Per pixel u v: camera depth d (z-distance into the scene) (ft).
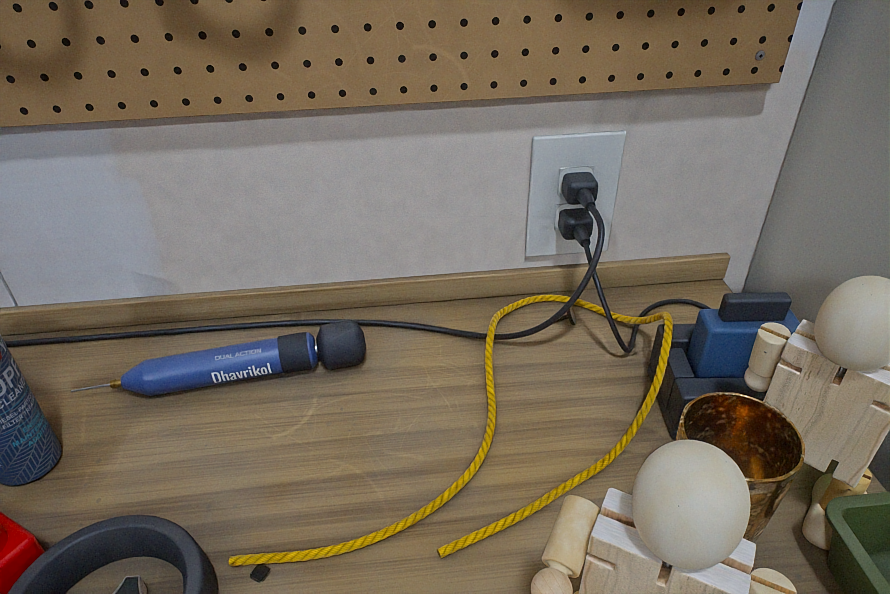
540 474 1.685
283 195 2.016
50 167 1.886
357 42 1.697
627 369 1.990
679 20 1.749
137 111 1.745
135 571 1.492
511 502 1.619
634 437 1.777
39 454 1.672
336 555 1.514
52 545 1.550
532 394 1.914
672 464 0.905
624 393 1.910
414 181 2.033
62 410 1.900
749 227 2.273
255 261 2.148
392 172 2.007
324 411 1.876
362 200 2.054
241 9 1.621
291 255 2.149
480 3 1.671
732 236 2.289
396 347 2.092
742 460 1.525
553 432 1.797
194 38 1.650
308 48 1.693
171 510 1.621
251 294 2.179
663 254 2.305
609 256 2.286
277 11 1.632
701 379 1.718
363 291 2.218
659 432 1.789
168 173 1.934
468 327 2.165
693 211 2.209
